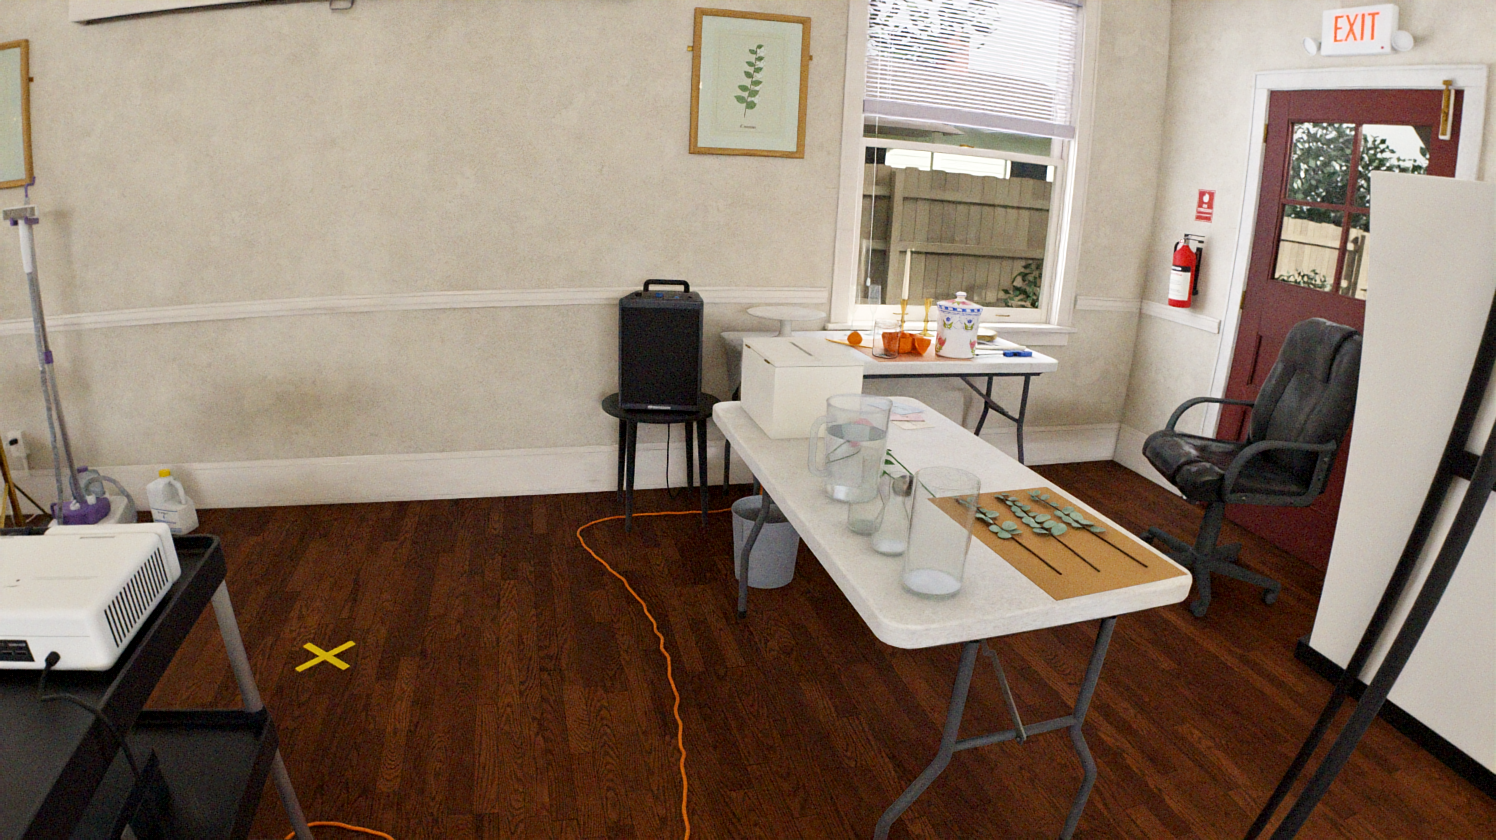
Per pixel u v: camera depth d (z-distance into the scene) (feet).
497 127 9.120
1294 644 7.424
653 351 9.198
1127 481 12.218
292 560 8.565
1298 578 8.906
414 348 9.827
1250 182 9.709
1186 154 10.892
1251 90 9.423
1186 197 11.035
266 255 8.910
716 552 9.451
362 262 9.274
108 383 8.838
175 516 8.788
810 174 10.296
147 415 9.133
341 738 5.757
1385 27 7.013
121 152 7.922
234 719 3.607
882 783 5.692
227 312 8.952
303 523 9.537
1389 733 5.824
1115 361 12.601
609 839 5.034
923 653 7.467
